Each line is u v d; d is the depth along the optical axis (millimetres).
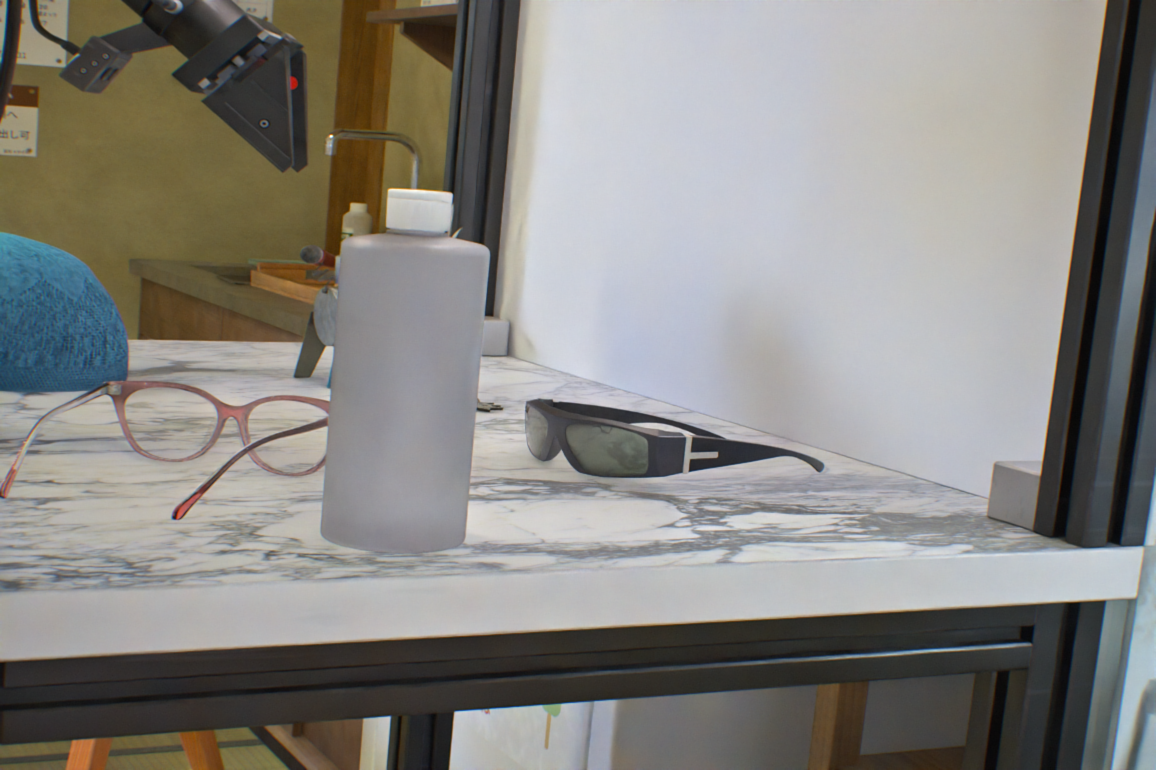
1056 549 959
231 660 789
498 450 1149
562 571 838
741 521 977
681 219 1401
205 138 3726
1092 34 1020
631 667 879
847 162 1217
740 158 1329
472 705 843
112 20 3607
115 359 1298
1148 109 928
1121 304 945
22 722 756
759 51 1308
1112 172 957
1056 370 983
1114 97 949
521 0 1640
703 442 1069
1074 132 1032
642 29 1453
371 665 818
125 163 3670
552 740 1835
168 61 3667
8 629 736
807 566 894
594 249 1521
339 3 3785
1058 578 962
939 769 1706
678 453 1062
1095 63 1018
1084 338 971
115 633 755
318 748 2769
